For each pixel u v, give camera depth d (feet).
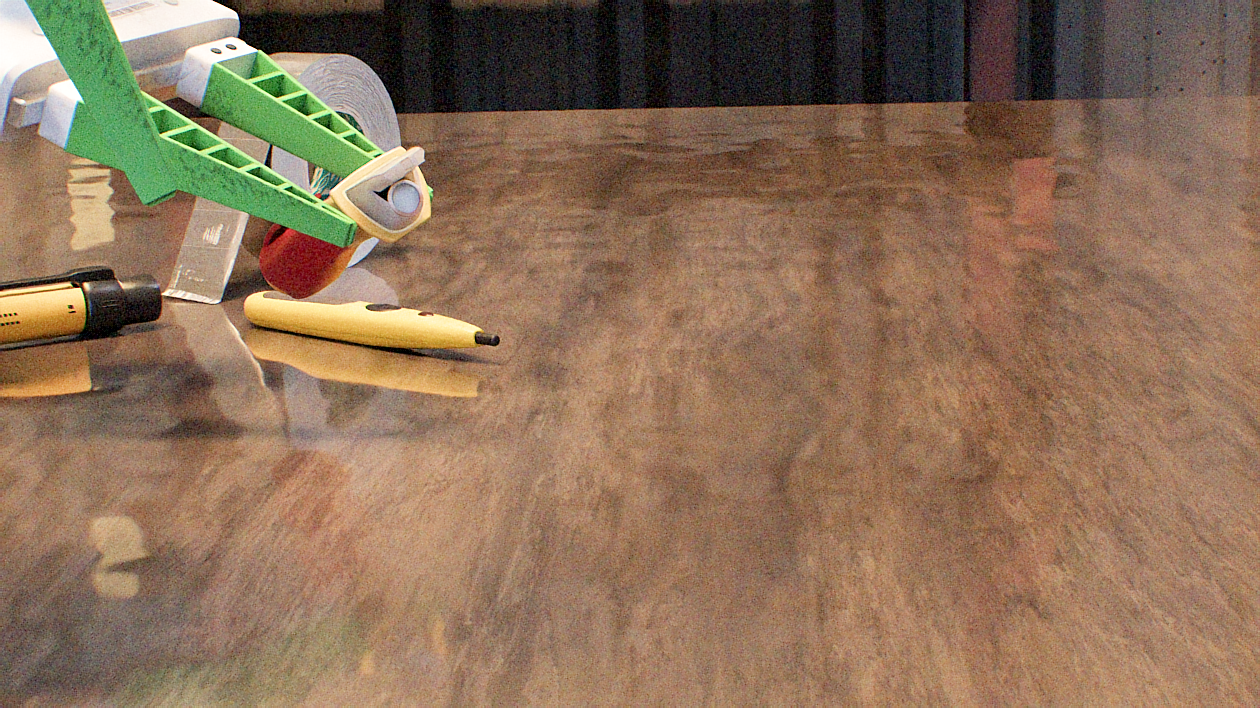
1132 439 2.738
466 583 2.284
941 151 5.068
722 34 8.756
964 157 4.972
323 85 3.828
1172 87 8.724
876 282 3.684
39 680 2.053
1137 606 2.169
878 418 2.862
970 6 8.363
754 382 3.059
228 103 3.012
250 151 3.740
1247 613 2.143
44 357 3.311
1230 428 2.775
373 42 8.819
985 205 4.368
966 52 8.451
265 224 3.785
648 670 2.039
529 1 8.763
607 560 2.343
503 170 4.959
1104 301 3.499
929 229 4.135
